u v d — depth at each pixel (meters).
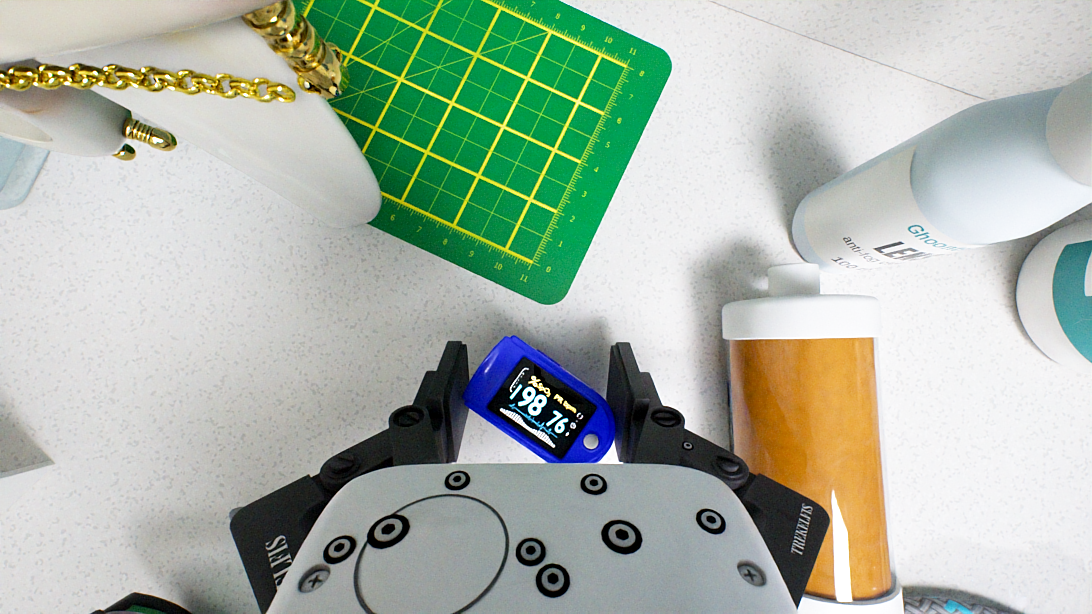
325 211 0.160
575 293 0.196
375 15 0.198
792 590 0.097
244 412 0.187
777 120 0.205
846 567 0.142
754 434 0.159
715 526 0.092
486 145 0.196
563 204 0.196
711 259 0.199
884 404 0.198
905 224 0.142
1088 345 0.180
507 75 0.198
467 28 0.199
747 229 0.201
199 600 0.182
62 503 0.182
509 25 0.200
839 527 0.143
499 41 0.199
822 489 0.145
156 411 0.186
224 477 0.185
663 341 0.196
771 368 0.154
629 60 0.201
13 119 0.126
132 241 0.190
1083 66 0.179
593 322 0.196
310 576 0.082
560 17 0.201
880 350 0.200
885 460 0.197
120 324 0.188
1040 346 0.198
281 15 0.059
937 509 0.196
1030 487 0.199
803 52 0.207
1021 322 0.203
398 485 0.101
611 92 0.200
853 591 0.142
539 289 0.193
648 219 0.199
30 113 0.106
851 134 0.206
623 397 0.149
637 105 0.200
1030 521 0.198
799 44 0.207
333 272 0.192
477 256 0.193
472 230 0.193
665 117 0.203
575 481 0.103
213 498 0.185
